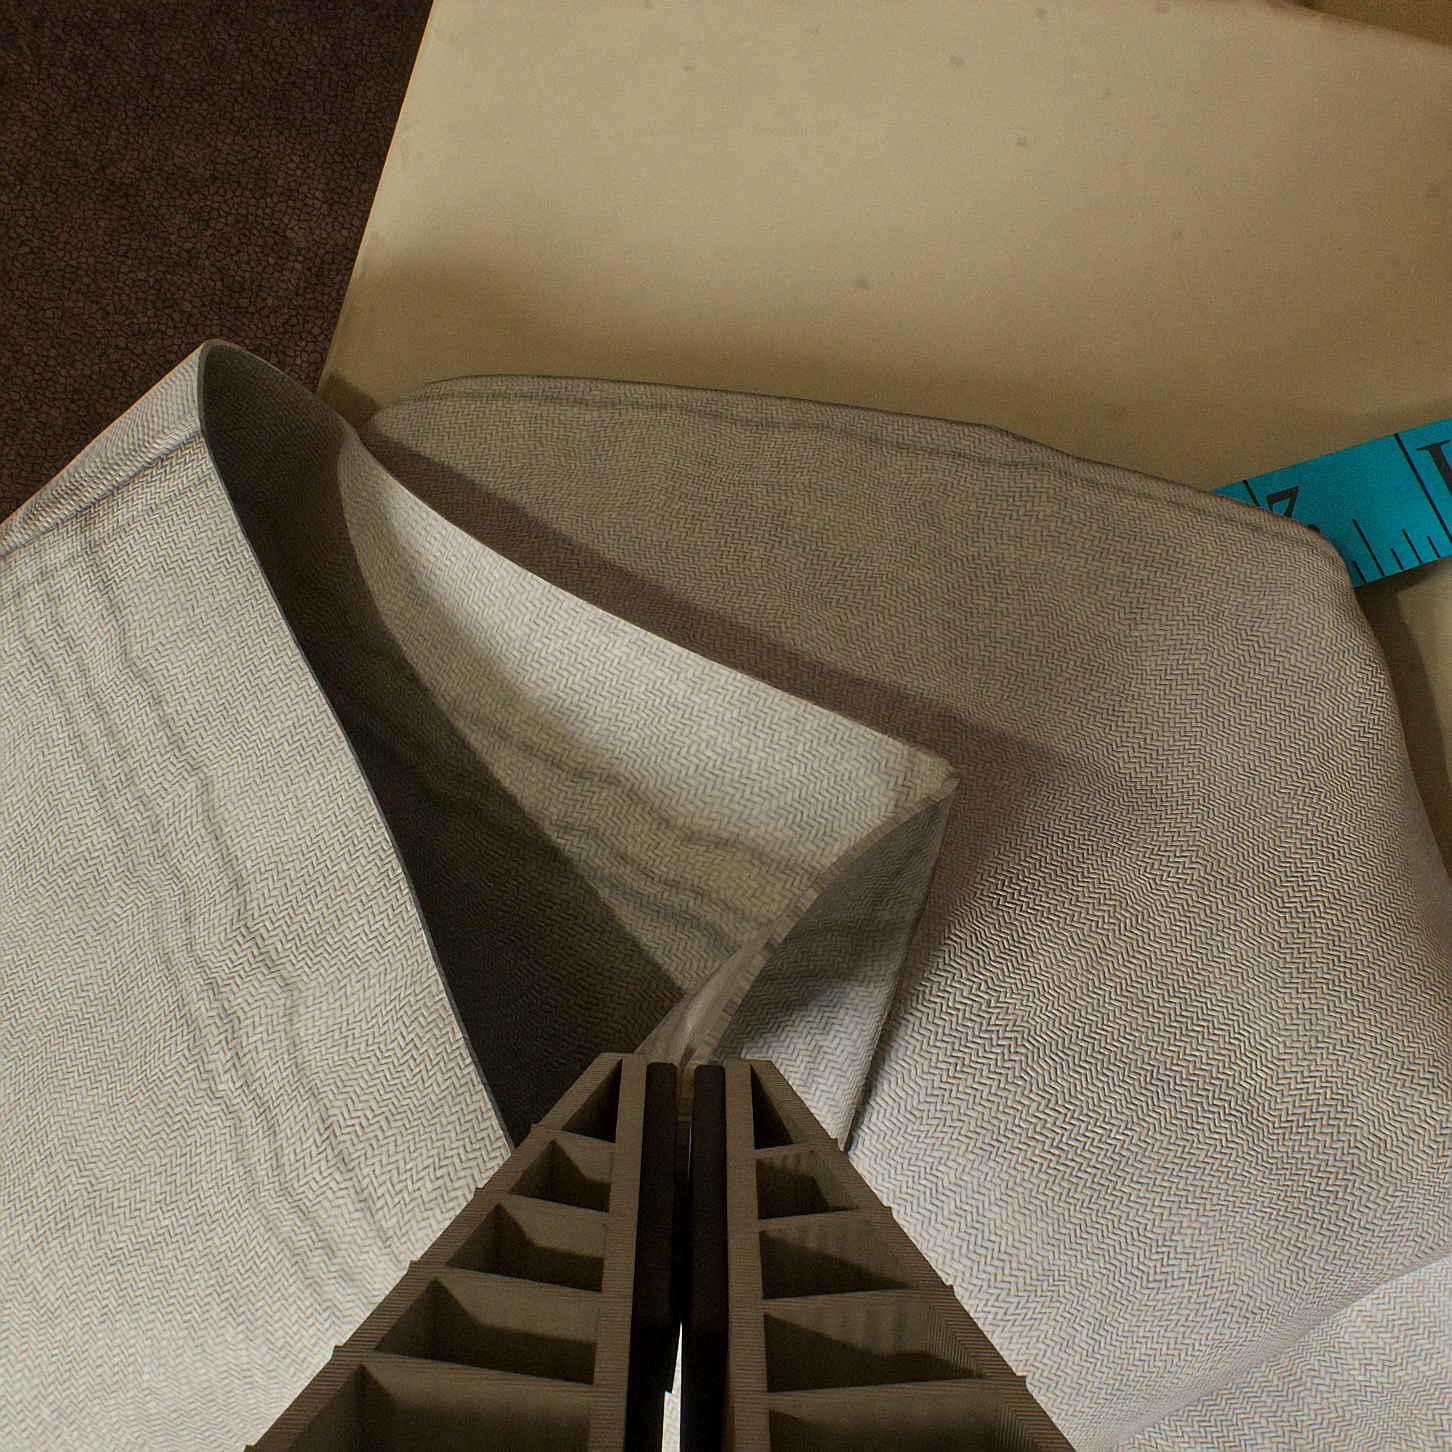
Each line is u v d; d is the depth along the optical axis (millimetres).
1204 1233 199
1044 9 260
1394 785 230
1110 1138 198
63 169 1144
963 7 260
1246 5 261
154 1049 177
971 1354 115
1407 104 260
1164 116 259
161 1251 168
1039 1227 196
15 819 198
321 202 1144
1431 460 250
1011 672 223
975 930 202
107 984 184
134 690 197
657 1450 123
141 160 1145
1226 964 208
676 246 256
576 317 255
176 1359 167
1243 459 255
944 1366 119
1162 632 229
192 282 1138
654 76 259
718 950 189
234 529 200
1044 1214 196
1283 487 245
